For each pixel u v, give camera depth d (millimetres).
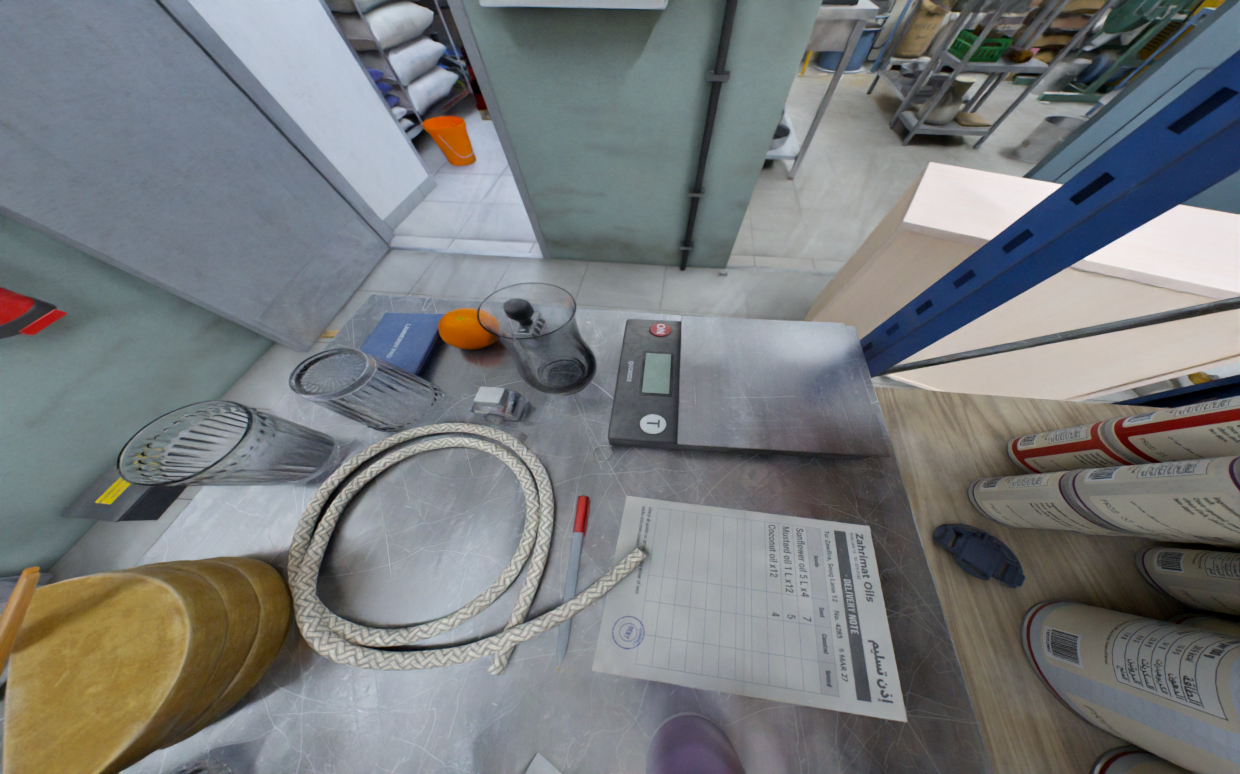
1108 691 275
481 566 273
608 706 226
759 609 257
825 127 2769
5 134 725
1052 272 274
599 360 394
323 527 281
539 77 1017
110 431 1033
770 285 1650
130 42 889
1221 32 775
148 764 211
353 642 238
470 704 227
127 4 881
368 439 337
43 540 941
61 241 822
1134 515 284
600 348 405
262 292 1222
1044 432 434
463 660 228
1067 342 865
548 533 279
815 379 328
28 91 749
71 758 162
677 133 1130
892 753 214
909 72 2890
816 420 303
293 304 1330
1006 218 779
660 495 306
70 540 987
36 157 763
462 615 246
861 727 220
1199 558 343
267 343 1414
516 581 267
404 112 2253
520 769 210
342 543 283
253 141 1171
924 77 2428
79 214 824
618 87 1022
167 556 278
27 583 164
